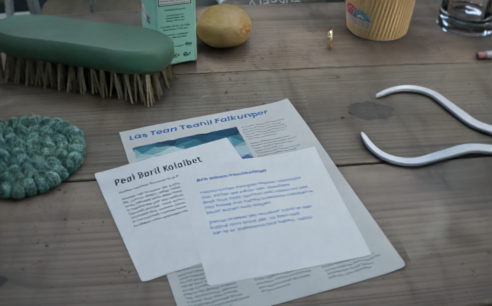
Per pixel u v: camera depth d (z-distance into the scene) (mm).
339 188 490
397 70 634
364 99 591
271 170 507
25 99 587
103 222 460
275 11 736
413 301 406
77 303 401
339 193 486
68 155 507
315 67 638
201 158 518
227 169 507
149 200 478
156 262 430
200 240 445
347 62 645
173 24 610
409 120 565
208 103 583
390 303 404
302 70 631
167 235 450
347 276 422
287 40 680
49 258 431
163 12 599
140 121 560
